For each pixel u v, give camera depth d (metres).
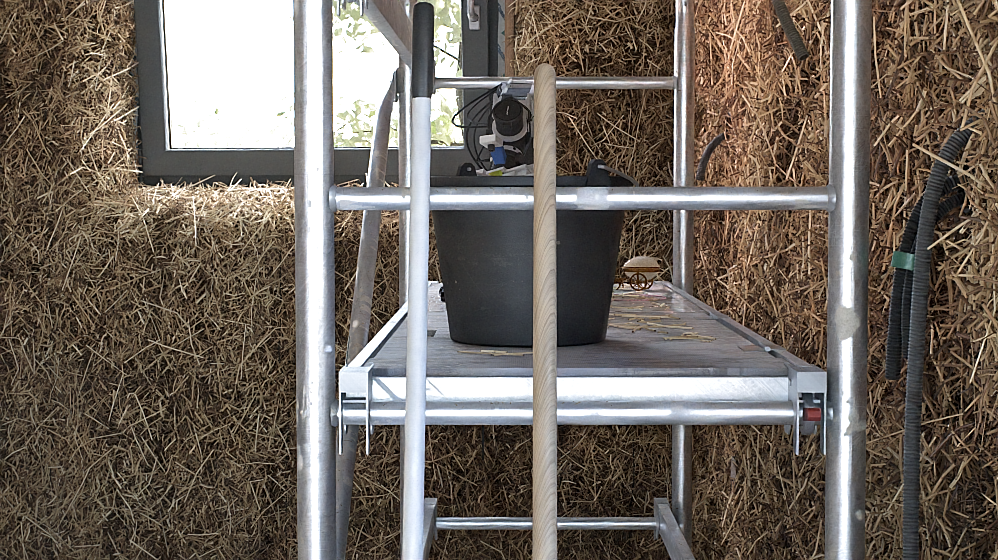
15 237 4.227
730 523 3.361
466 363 1.872
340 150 4.186
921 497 1.889
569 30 3.895
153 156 4.283
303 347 1.785
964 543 1.817
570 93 3.906
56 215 4.214
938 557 1.815
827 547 1.808
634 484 3.981
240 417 4.146
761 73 2.884
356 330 2.808
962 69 1.784
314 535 1.794
